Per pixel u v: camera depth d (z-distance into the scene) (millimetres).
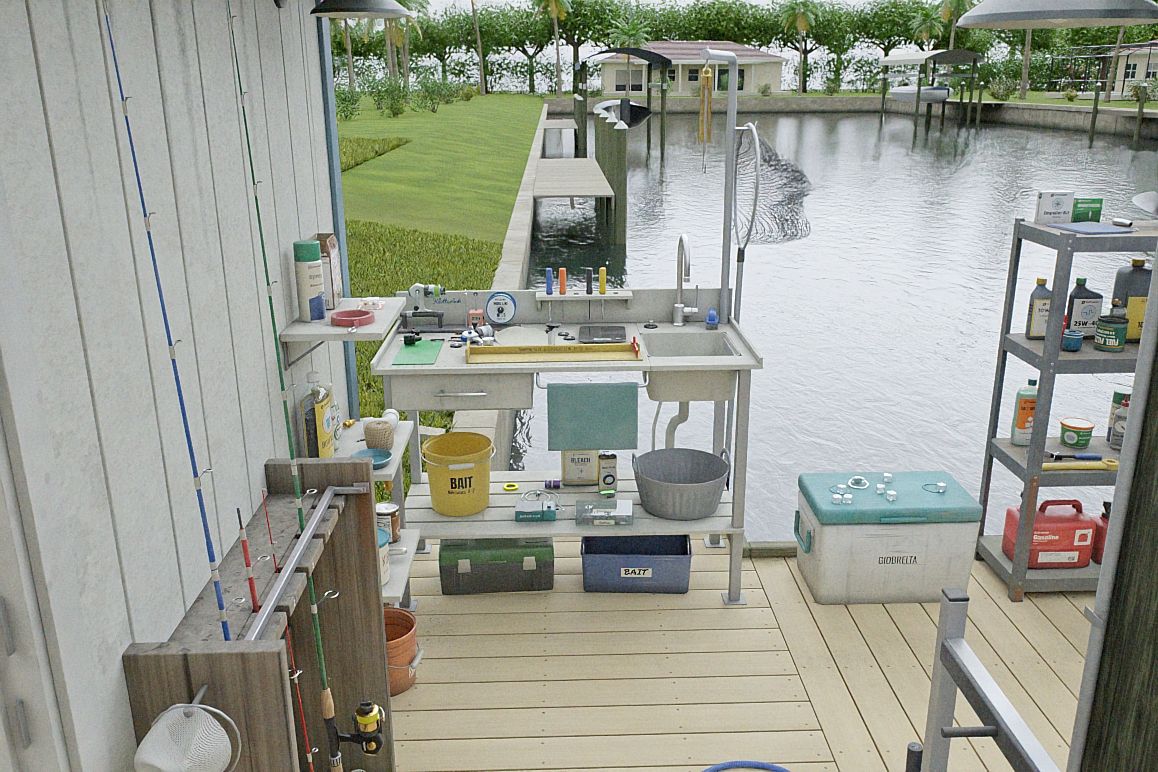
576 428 3191
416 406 3185
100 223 1423
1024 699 2906
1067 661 3094
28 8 1240
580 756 2672
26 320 1191
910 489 3471
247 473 2092
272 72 2312
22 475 1184
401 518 3314
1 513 1173
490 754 2682
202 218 1837
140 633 1539
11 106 1193
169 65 1689
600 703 2899
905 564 3386
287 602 1759
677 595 3502
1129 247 3070
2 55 1176
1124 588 1444
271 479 2210
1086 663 1503
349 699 2392
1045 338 3183
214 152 1907
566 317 3688
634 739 2740
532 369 3137
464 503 3450
